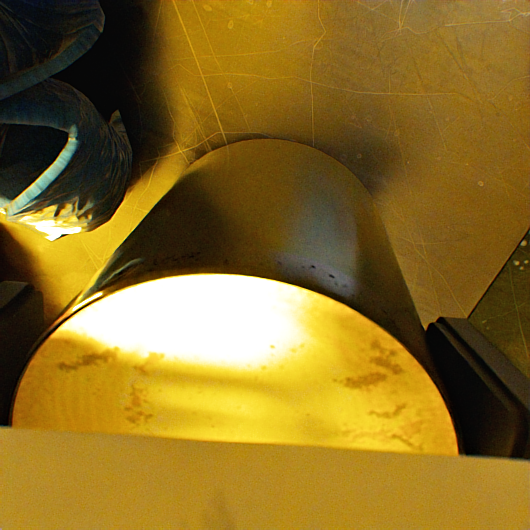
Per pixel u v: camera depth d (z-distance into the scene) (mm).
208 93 167
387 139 169
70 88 135
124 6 159
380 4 153
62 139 150
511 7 151
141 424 90
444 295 190
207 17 158
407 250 184
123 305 80
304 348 81
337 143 171
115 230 189
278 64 162
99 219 150
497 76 159
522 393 81
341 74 162
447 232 180
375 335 79
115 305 81
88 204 142
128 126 174
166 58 164
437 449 87
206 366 84
